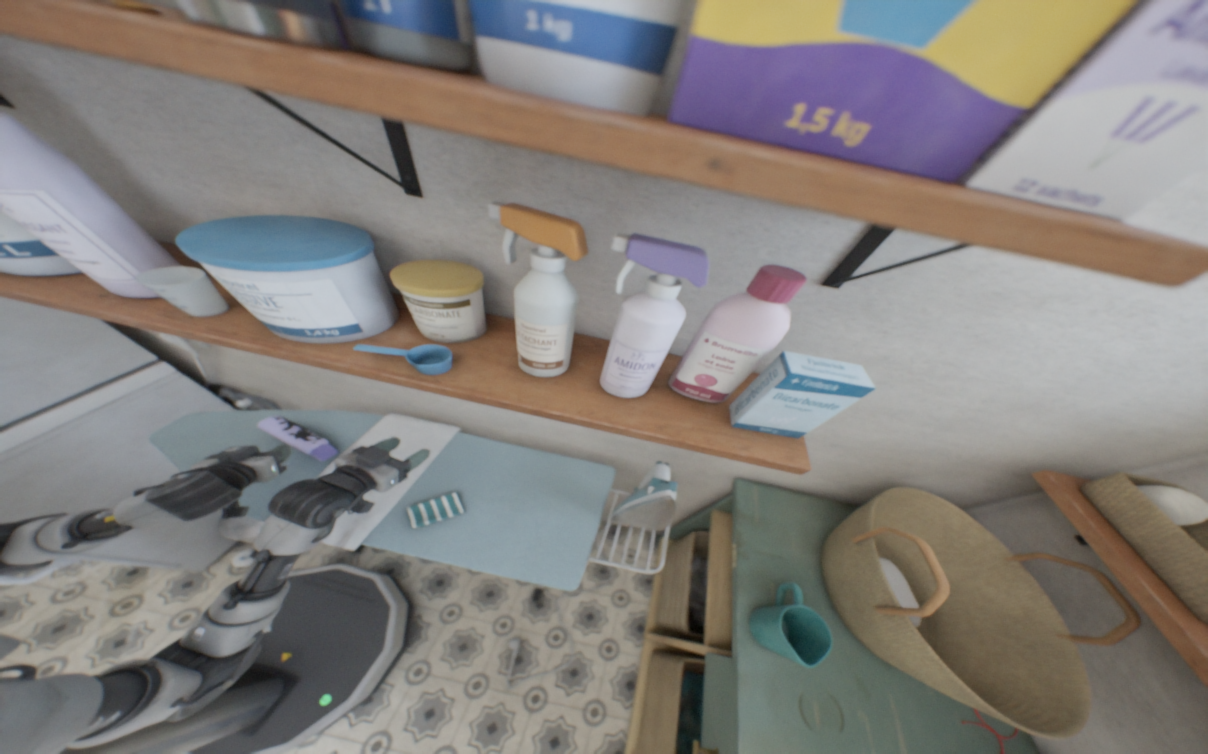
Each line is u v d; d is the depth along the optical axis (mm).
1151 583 432
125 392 845
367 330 465
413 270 431
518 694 1112
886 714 583
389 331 491
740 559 745
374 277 435
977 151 202
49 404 739
